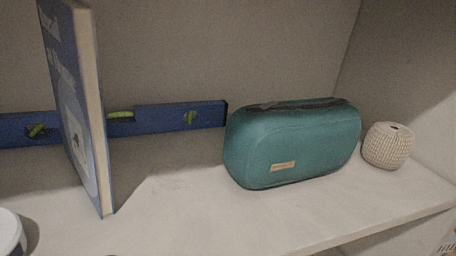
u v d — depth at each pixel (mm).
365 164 518
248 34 567
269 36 587
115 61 495
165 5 482
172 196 390
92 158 298
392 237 616
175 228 343
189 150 492
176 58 534
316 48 649
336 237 363
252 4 540
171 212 365
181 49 530
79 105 287
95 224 335
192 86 576
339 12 625
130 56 501
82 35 242
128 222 343
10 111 470
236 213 376
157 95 556
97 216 346
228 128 394
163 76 542
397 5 556
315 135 393
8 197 356
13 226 283
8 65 437
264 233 352
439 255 825
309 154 402
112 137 498
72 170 413
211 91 598
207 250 322
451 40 477
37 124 447
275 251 331
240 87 621
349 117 429
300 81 679
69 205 356
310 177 464
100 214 337
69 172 409
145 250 313
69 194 372
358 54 650
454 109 483
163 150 483
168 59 529
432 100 514
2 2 398
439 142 510
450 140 494
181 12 497
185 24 510
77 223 334
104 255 302
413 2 527
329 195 430
